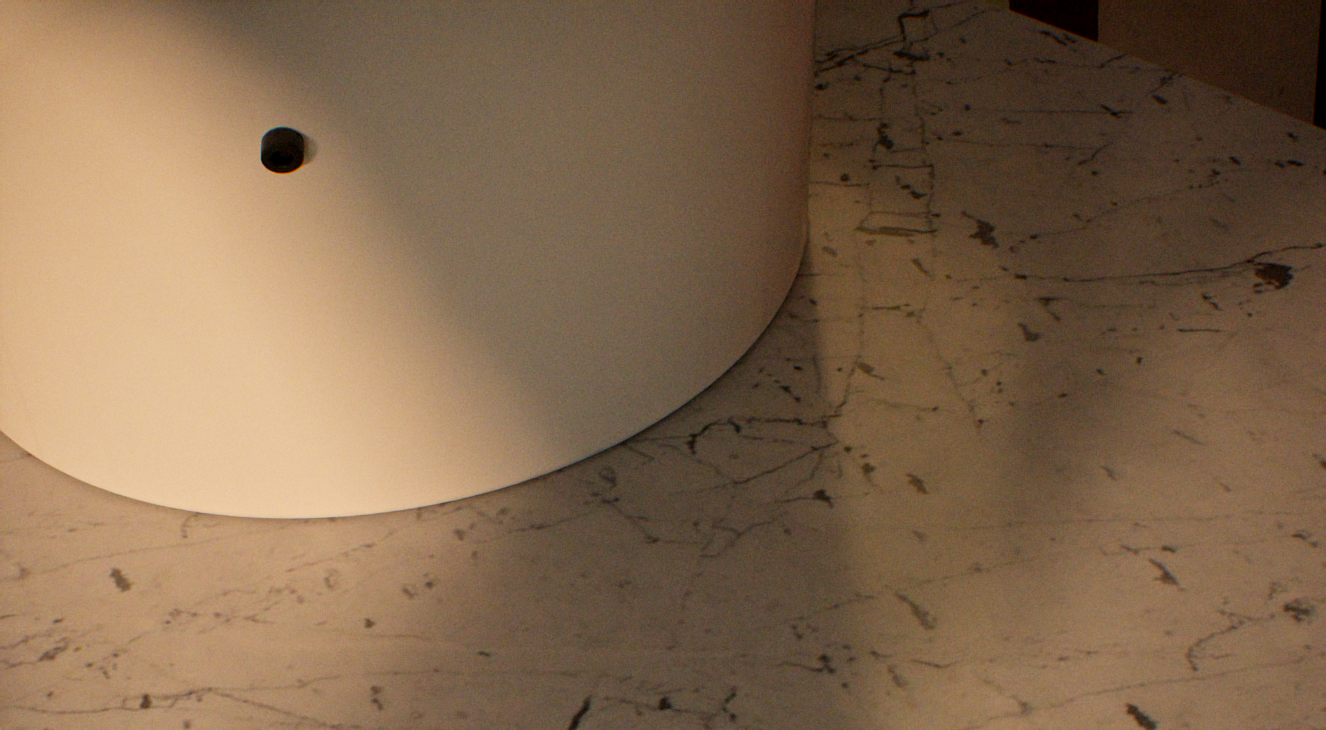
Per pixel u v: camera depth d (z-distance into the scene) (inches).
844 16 30.11
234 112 21.25
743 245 24.75
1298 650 22.54
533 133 22.04
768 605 23.39
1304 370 25.13
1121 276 26.33
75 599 24.13
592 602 23.58
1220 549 23.48
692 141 23.24
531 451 24.44
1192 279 26.23
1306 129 27.98
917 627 23.07
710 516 24.25
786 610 23.33
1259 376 25.11
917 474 24.45
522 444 24.34
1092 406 24.96
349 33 20.80
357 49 20.92
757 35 23.31
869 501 24.24
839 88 29.04
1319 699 22.12
